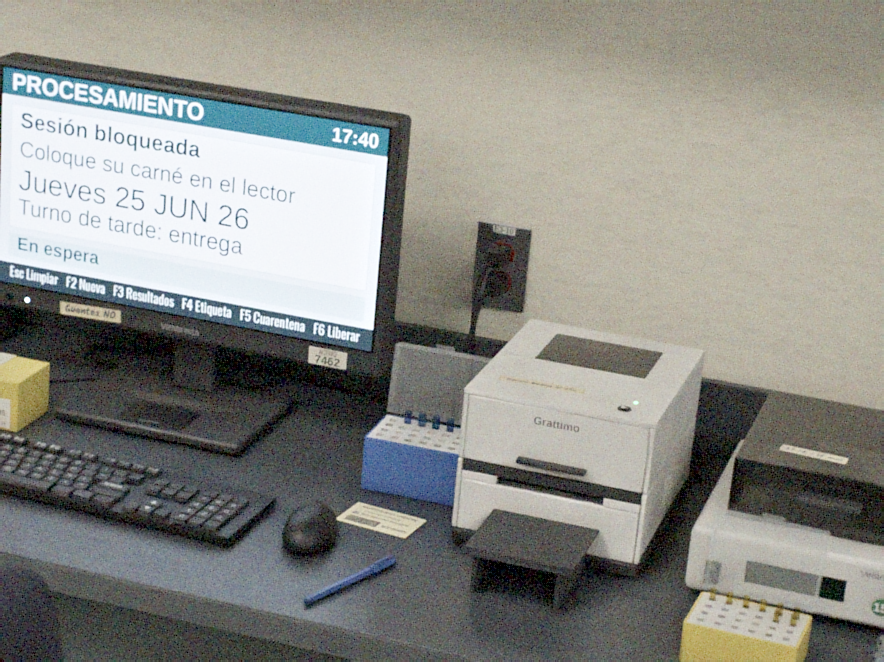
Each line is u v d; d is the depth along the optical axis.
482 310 2.900
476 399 2.454
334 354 2.722
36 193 2.785
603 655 2.281
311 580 2.391
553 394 2.459
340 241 2.675
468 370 2.782
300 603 2.335
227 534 2.454
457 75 2.817
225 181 2.699
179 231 2.738
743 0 2.677
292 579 2.389
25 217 2.800
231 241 2.720
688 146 2.750
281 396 2.866
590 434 2.424
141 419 2.743
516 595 2.399
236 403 2.828
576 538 2.425
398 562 2.454
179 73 2.935
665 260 2.803
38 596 1.851
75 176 2.760
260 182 2.685
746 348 2.803
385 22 2.826
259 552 2.447
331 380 2.978
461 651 2.262
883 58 2.645
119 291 2.789
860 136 2.681
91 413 2.751
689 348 2.652
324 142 2.643
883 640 2.371
